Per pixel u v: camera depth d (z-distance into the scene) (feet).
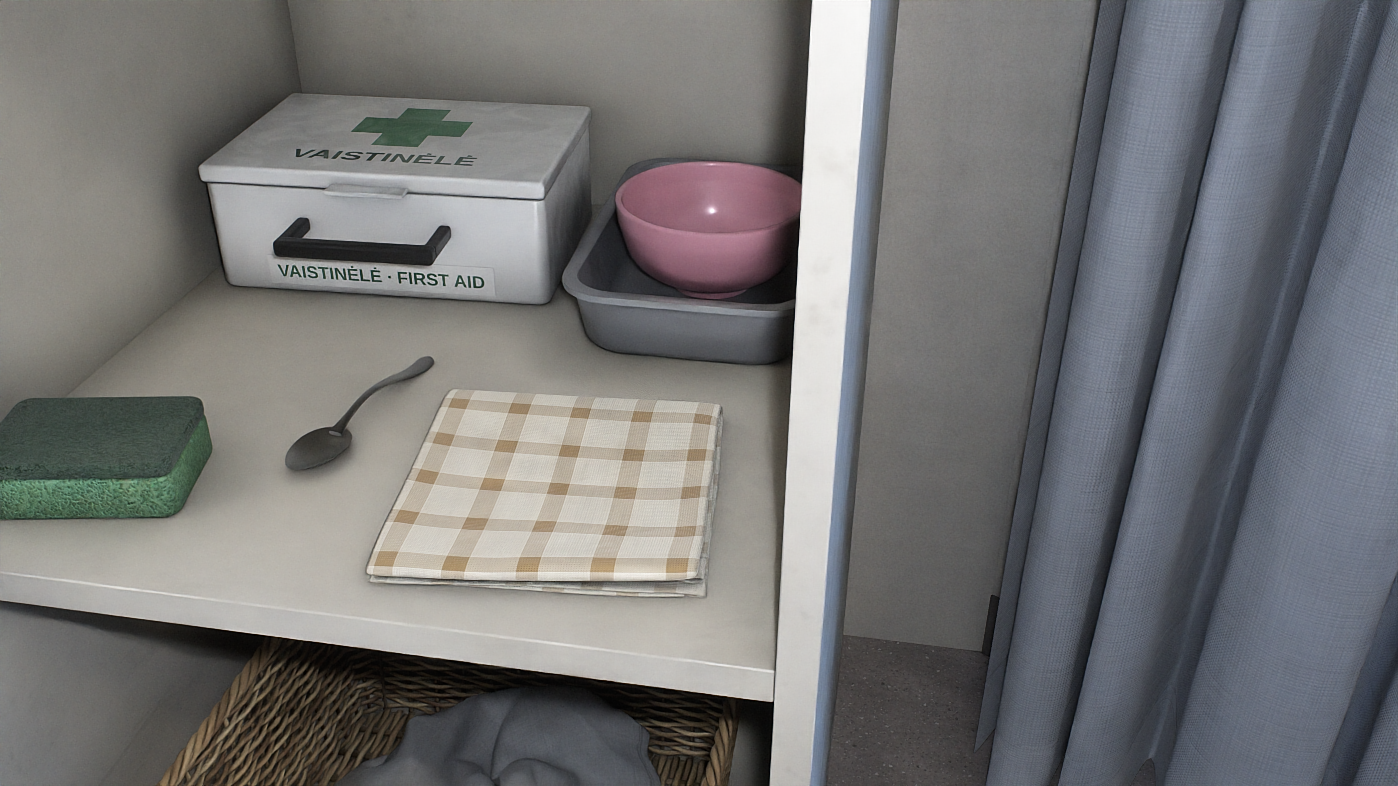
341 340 2.528
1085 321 2.719
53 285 2.274
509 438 2.166
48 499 1.983
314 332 2.557
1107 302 2.665
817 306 1.428
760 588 1.872
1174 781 3.060
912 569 4.028
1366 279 2.266
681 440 2.156
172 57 2.573
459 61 3.021
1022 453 3.730
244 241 2.667
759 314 2.330
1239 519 2.762
